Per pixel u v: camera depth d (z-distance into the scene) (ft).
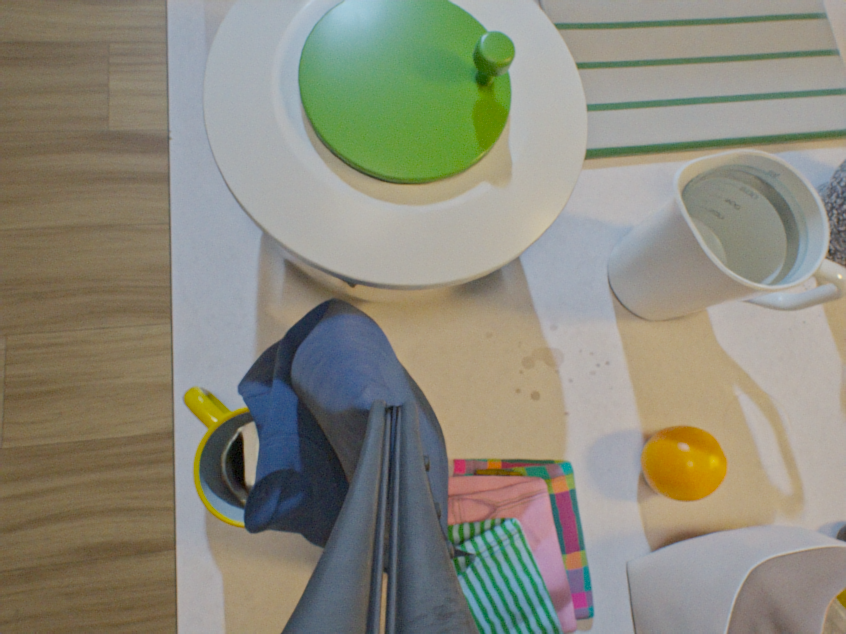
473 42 1.261
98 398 3.795
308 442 1.262
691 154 1.970
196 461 1.243
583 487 1.667
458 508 1.567
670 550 1.533
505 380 1.704
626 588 1.622
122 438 3.763
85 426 3.747
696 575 1.386
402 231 1.192
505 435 1.668
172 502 3.721
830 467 1.789
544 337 1.751
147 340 3.919
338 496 1.321
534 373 1.721
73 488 3.659
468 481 1.584
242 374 1.602
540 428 1.687
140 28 4.412
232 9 1.279
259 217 1.182
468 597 1.504
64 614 3.502
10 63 4.208
